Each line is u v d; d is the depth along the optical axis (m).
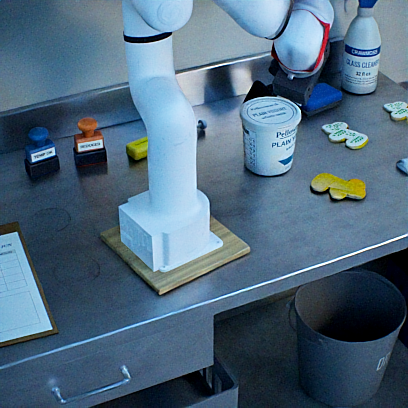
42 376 1.346
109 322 1.364
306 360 2.033
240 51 1.942
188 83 1.898
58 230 1.564
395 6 2.072
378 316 2.129
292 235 1.546
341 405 2.064
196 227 1.443
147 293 1.421
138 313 1.381
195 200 1.455
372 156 1.761
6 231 1.555
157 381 1.473
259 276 1.454
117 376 1.422
